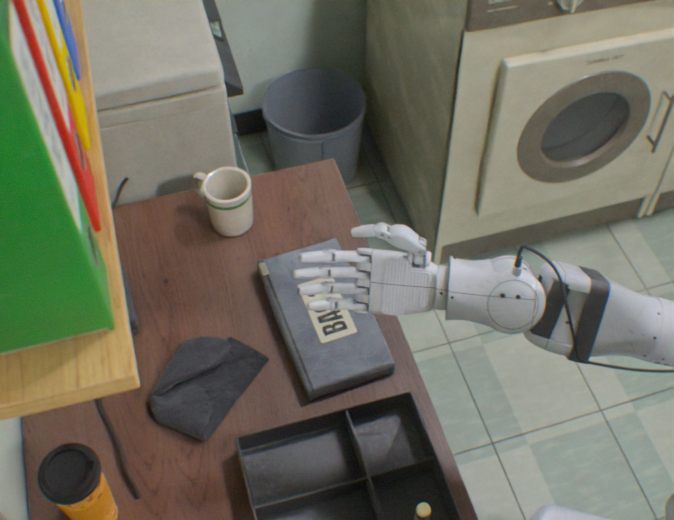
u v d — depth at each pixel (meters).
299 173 1.549
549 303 0.953
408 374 1.282
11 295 0.550
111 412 1.246
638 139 2.067
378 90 2.445
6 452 1.122
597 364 0.958
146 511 1.149
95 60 1.406
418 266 0.990
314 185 1.530
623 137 2.033
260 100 2.596
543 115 1.884
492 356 2.166
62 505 1.020
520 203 2.132
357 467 1.184
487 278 0.954
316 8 2.386
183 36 1.442
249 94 2.564
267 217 1.483
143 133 1.452
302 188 1.525
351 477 1.174
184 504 1.156
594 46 1.779
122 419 1.239
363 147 2.651
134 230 1.468
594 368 2.138
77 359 0.597
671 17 1.807
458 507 1.148
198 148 1.518
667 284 2.301
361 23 2.475
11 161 0.463
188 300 1.373
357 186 2.547
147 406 1.252
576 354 0.957
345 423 1.227
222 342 1.306
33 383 0.585
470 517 1.139
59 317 0.583
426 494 1.157
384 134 2.495
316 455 1.196
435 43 1.866
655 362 0.979
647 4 1.756
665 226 2.433
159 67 1.390
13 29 0.437
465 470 1.971
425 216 2.270
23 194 0.485
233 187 1.459
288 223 1.474
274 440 1.208
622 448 1.996
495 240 2.314
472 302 0.957
